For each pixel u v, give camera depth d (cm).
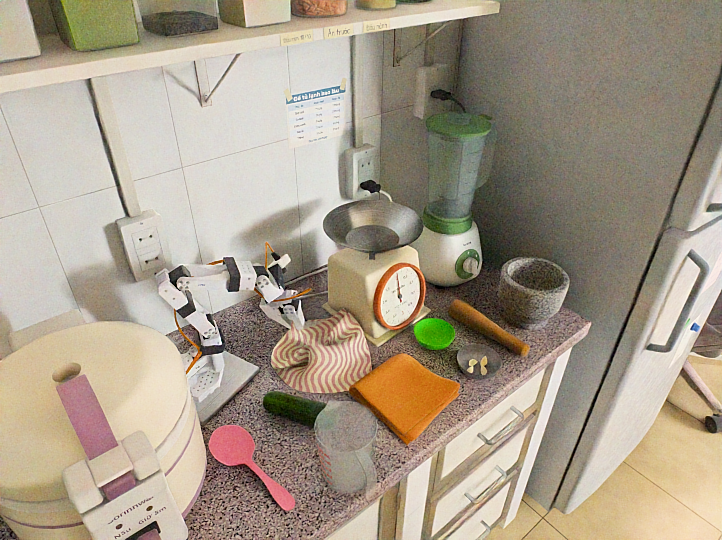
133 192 92.3
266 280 91.4
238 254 115.3
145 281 103.4
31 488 56.4
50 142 81.3
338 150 120.1
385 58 116.6
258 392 98.9
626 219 107.6
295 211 120.2
